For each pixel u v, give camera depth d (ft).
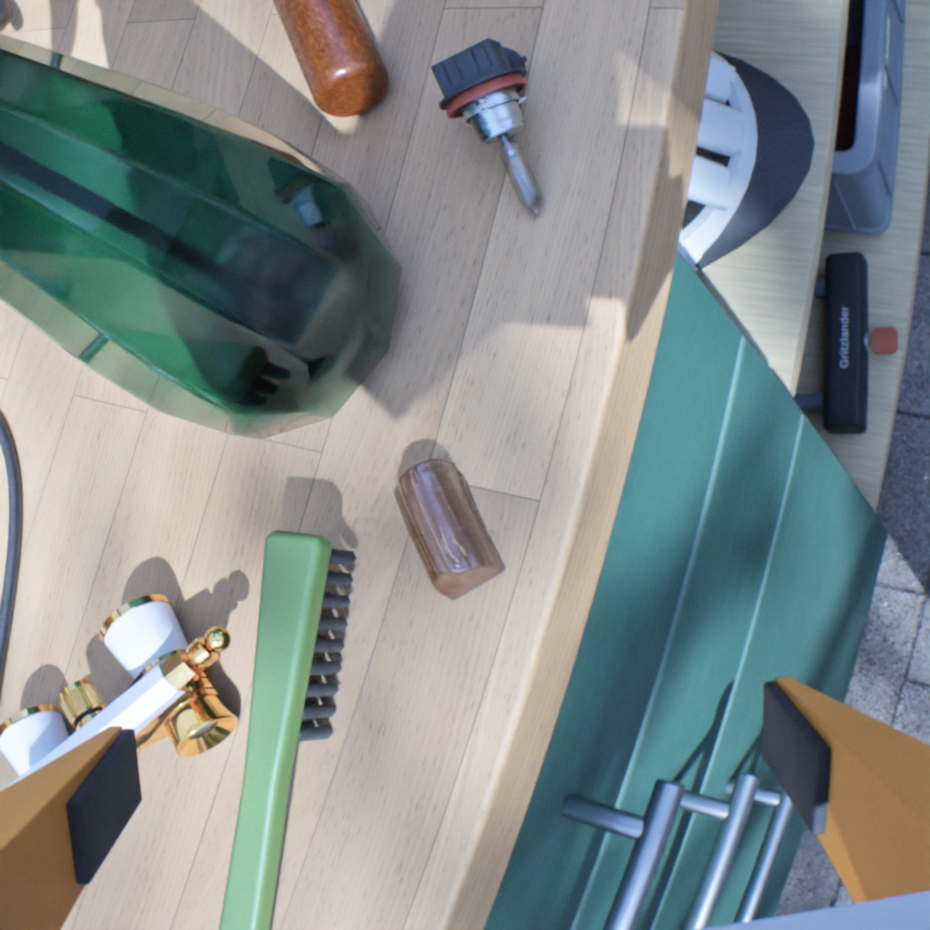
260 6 1.684
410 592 1.278
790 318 2.250
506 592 1.208
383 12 1.540
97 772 0.564
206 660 1.294
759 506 1.854
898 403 3.393
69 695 1.407
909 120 3.234
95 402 1.652
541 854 1.387
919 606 3.166
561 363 1.247
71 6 1.956
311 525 1.382
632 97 1.279
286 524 1.403
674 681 1.654
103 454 1.614
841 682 2.818
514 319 1.297
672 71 1.257
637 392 1.262
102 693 1.494
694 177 2.185
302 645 1.233
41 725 1.452
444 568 1.197
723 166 2.212
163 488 1.533
